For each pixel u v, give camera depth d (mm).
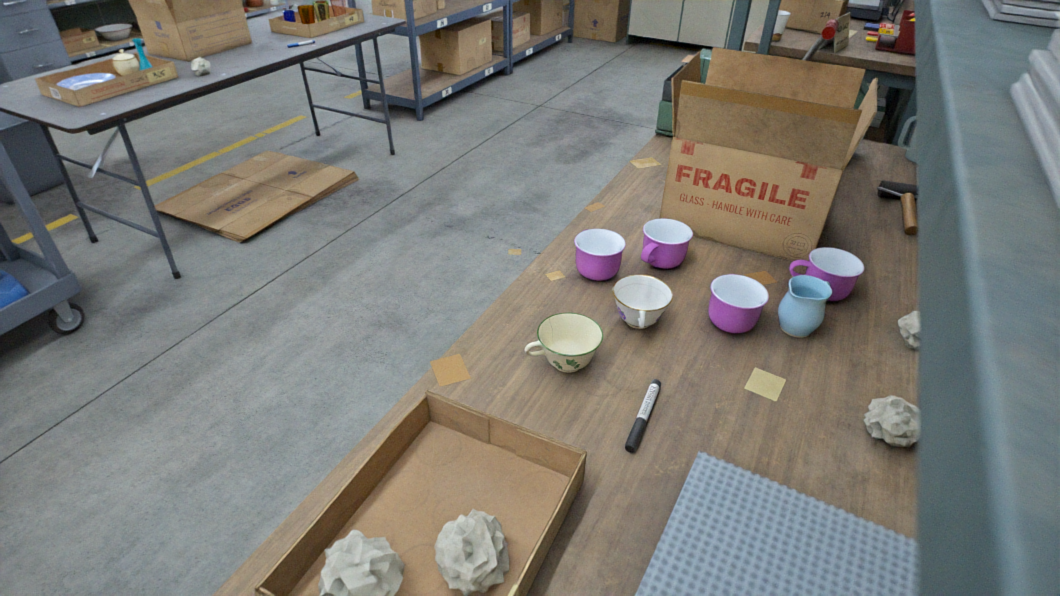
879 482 745
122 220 2494
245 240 2777
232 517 1632
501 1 4445
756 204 1120
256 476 1742
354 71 4889
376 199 3120
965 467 94
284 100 4310
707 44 5370
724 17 5186
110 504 1652
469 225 2923
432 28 3828
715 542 623
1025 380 98
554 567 650
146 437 1845
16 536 1564
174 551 1547
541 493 721
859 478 750
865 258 1164
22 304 2010
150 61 2409
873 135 3458
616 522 696
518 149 3669
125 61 2314
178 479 1726
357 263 2641
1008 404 94
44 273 2233
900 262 1155
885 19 2963
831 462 769
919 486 112
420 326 2304
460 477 737
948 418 109
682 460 769
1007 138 186
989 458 87
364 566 569
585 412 832
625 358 921
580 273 1080
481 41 4495
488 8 4321
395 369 2113
